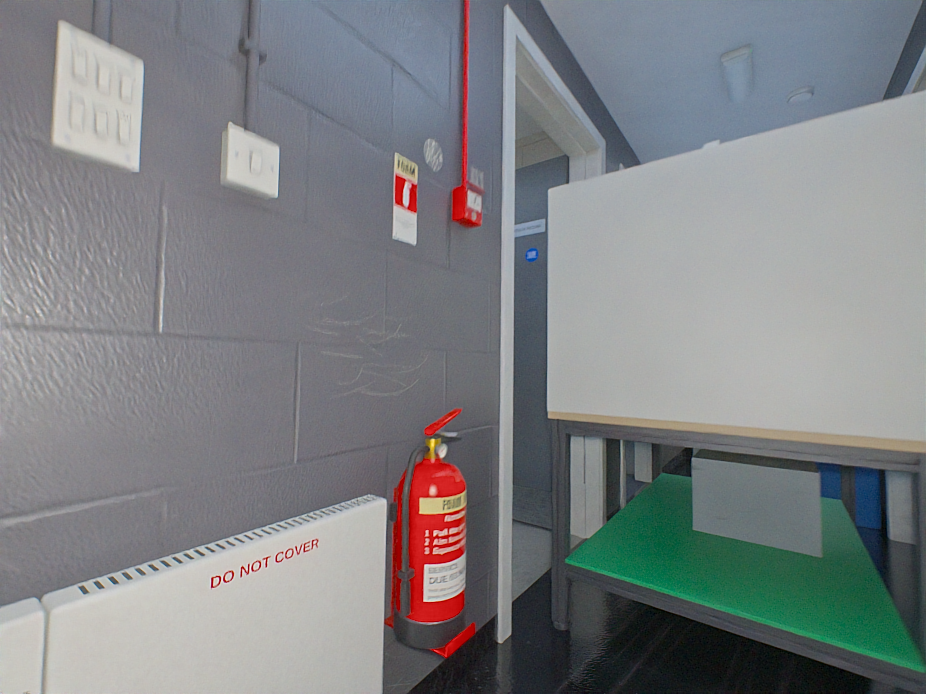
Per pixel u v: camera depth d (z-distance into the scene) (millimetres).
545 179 2343
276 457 751
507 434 1378
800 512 1477
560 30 1819
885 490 2345
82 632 473
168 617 540
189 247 644
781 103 2292
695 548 1497
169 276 622
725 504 1610
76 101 517
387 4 993
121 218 577
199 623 569
